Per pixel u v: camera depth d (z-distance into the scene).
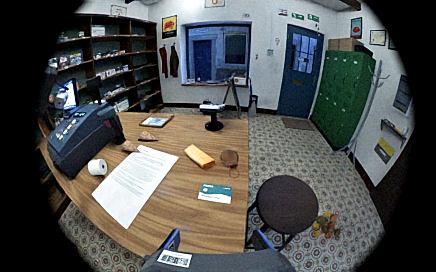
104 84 1.596
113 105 1.706
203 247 0.205
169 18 2.110
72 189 0.229
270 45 2.241
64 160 0.231
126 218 0.227
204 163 0.391
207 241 0.218
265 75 2.620
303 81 2.548
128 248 0.163
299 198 0.505
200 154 0.427
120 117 0.729
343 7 1.080
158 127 0.609
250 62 2.524
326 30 1.727
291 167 1.621
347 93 1.472
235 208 0.293
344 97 1.562
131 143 0.453
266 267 0.053
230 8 1.920
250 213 0.891
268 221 0.426
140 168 0.383
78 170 0.295
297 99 2.810
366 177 1.141
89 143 0.364
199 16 2.078
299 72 2.462
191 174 0.384
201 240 0.219
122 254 0.576
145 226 0.225
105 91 1.655
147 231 0.215
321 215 0.894
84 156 0.334
